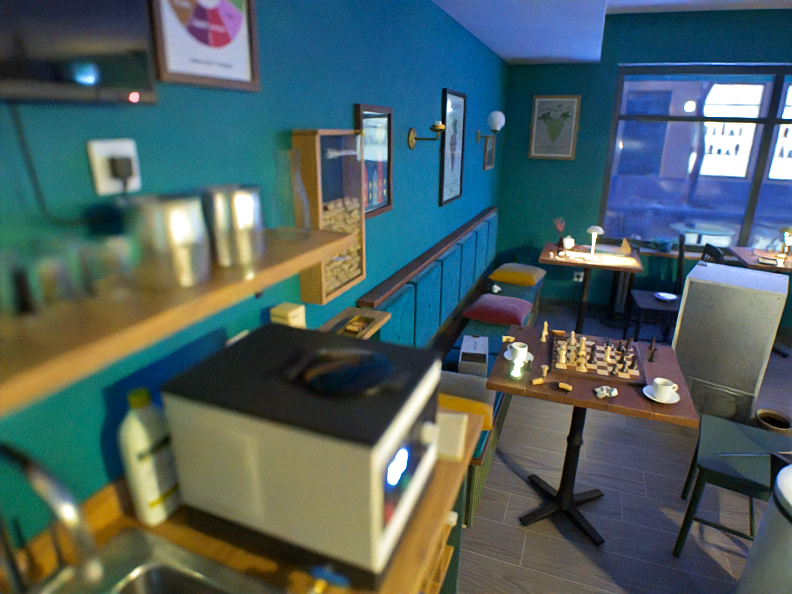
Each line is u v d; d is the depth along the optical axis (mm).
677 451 2529
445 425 1177
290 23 1211
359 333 1483
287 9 1191
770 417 2498
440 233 2788
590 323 4253
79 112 736
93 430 833
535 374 1803
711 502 2166
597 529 2026
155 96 783
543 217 4480
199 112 970
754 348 2537
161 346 958
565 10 2270
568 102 4095
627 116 4087
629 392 1677
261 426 701
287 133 1266
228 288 774
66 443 787
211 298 739
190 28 906
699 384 2764
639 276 4327
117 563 784
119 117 803
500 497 2214
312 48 1320
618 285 4082
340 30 1446
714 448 1830
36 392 500
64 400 775
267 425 696
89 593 728
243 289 810
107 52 691
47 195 708
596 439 2637
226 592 745
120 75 717
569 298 4624
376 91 1741
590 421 2803
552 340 2098
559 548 1933
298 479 708
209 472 779
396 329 2002
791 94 12118
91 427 829
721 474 1696
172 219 726
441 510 917
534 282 3645
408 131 2096
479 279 3957
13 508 712
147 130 860
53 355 533
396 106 1934
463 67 2802
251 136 1132
